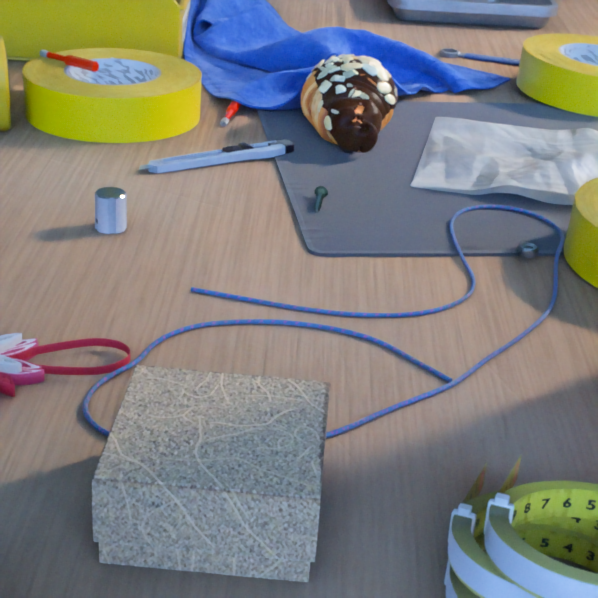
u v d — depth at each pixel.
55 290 0.695
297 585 0.475
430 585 0.480
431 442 0.575
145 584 0.470
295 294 0.711
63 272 0.717
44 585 0.465
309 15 1.363
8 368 0.592
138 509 0.462
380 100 0.946
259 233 0.790
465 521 0.471
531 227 0.825
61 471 0.534
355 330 0.675
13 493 0.517
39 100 0.933
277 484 0.460
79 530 0.497
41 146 0.912
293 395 0.521
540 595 0.416
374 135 0.916
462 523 0.468
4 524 0.497
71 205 0.811
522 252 0.775
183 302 0.692
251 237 0.783
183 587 0.469
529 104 1.093
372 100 0.941
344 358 0.644
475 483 0.507
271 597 0.468
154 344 0.640
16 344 0.619
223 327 0.667
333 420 0.587
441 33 1.327
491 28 1.365
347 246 0.774
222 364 0.630
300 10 1.383
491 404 0.611
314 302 0.703
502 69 1.206
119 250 0.751
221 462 0.471
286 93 1.064
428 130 1.004
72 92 0.918
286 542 0.465
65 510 0.509
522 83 1.117
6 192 0.825
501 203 0.862
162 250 0.755
